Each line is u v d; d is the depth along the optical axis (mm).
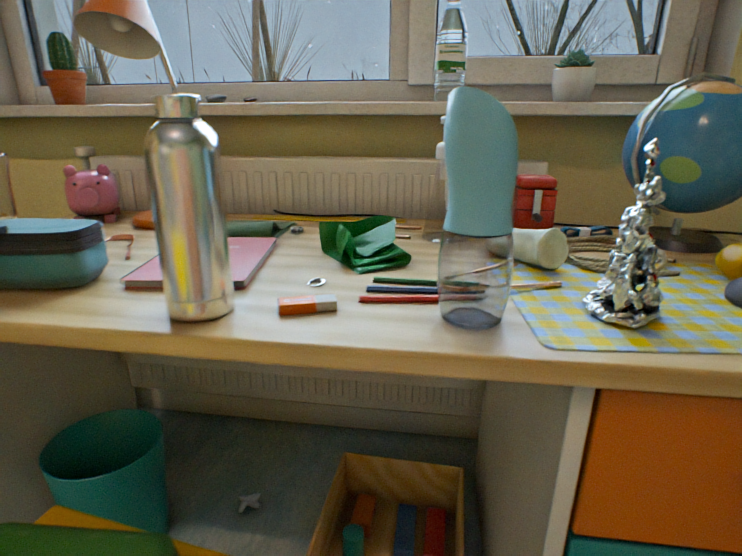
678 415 405
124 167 1032
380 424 1277
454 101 391
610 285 466
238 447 1214
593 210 1026
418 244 750
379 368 413
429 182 946
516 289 547
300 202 999
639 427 414
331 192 982
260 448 1211
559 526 466
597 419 419
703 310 486
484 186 397
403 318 472
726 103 629
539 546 496
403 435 1263
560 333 434
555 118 977
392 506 1018
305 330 445
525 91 1058
